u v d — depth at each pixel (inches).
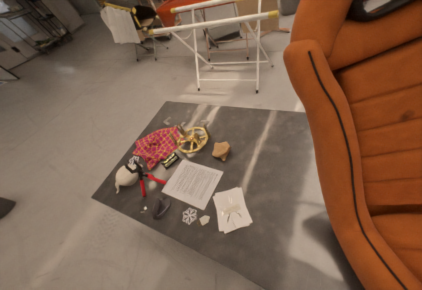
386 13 19.33
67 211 95.71
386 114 22.81
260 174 42.13
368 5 116.90
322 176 25.84
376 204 27.16
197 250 37.11
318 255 31.49
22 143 146.35
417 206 29.24
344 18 19.77
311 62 19.62
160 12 123.51
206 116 58.24
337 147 21.60
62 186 107.31
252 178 42.15
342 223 25.41
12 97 202.92
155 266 68.45
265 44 128.52
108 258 75.54
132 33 147.89
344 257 30.69
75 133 135.30
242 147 47.67
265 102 98.09
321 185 27.35
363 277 24.25
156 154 53.05
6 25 252.35
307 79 20.28
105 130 126.70
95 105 150.51
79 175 108.50
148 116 121.59
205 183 44.90
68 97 173.11
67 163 118.06
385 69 21.37
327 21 19.36
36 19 263.92
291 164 41.37
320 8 19.14
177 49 164.80
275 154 43.86
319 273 30.39
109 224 84.09
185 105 64.52
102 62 198.92
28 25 266.43
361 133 23.90
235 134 50.75
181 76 137.63
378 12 19.34
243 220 37.43
